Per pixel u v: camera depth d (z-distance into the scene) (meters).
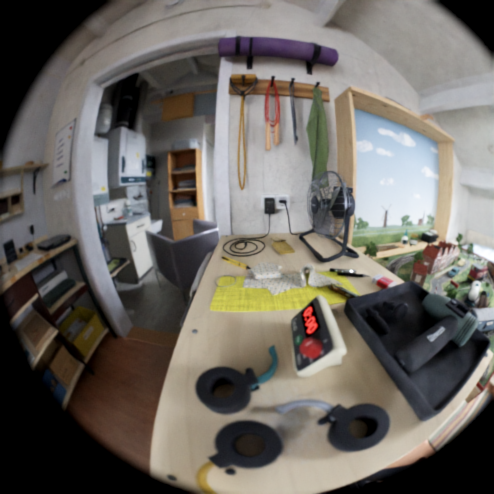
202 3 0.358
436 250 0.532
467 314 0.122
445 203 0.876
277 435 0.072
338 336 0.166
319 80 0.666
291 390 0.145
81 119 0.466
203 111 1.684
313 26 0.540
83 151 0.583
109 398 0.295
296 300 0.332
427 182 0.900
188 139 2.356
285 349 0.214
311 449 0.059
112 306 0.850
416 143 0.815
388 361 0.144
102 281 0.804
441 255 0.521
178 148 2.311
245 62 0.596
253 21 0.498
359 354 0.187
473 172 0.804
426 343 0.125
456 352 0.105
